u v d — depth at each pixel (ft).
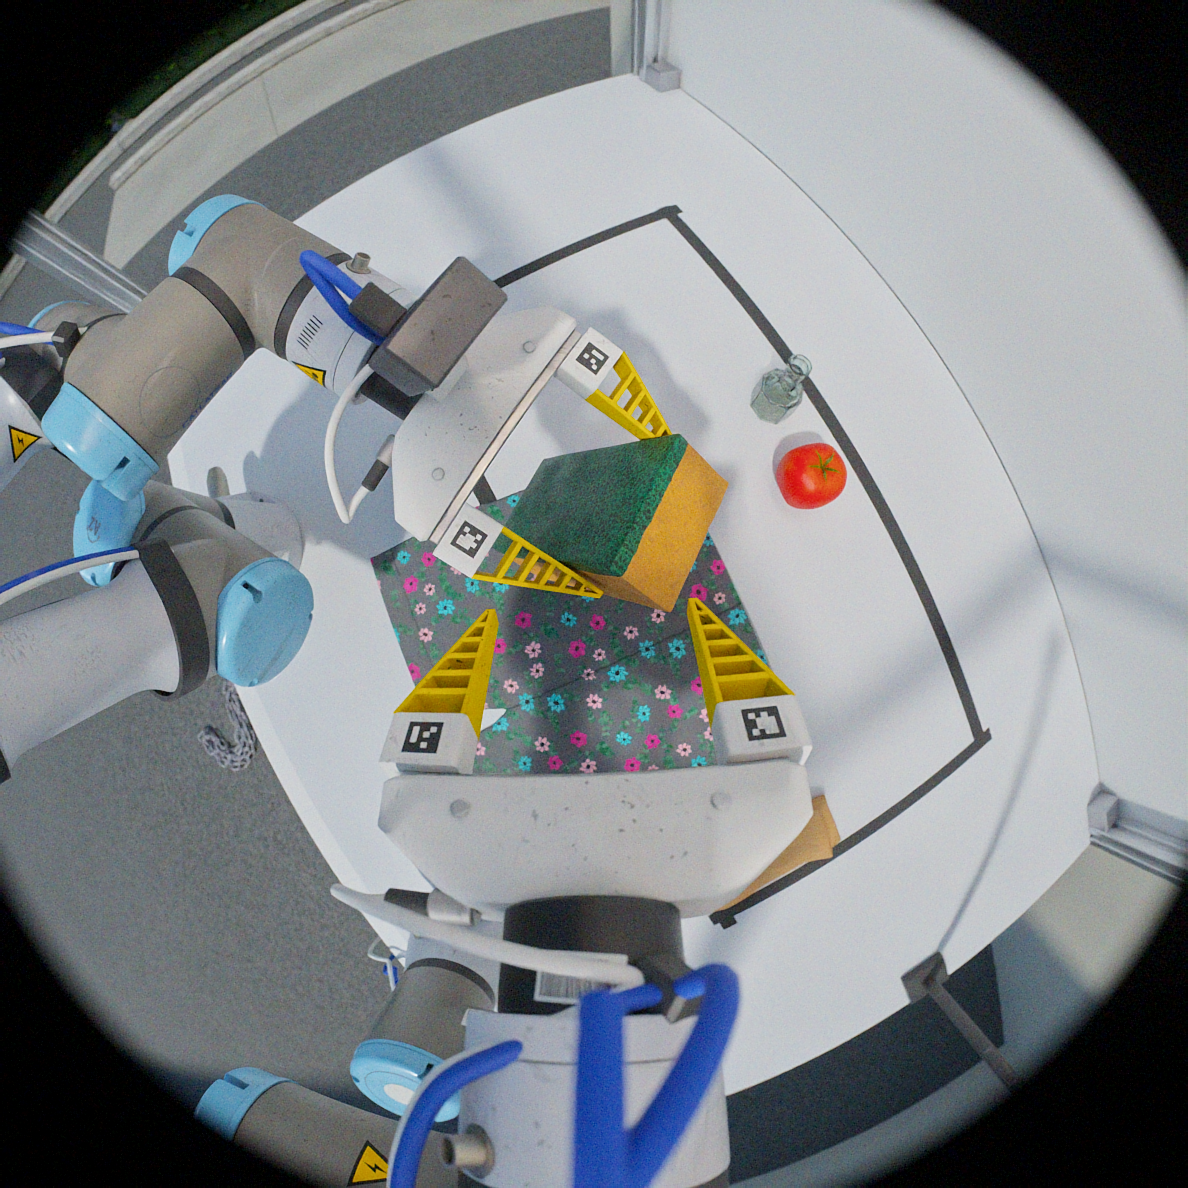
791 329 1.376
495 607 1.352
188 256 0.461
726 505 1.349
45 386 0.366
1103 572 1.008
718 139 1.449
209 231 0.455
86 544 0.736
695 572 1.333
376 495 1.400
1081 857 2.055
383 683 1.361
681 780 0.424
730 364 1.376
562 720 1.323
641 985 0.248
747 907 1.261
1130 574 0.890
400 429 0.659
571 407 1.389
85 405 0.358
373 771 1.345
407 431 0.658
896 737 1.276
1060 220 0.606
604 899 0.310
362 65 5.196
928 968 1.155
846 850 1.257
